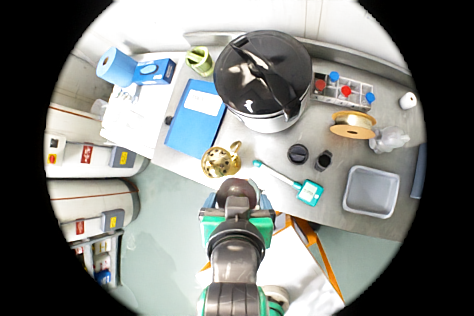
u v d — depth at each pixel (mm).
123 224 1498
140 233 1788
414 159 422
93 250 1525
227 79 394
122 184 1700
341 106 524
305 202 510
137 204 1784
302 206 530
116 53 708
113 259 1740
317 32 469
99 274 1596
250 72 379
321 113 542
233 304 77
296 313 455
